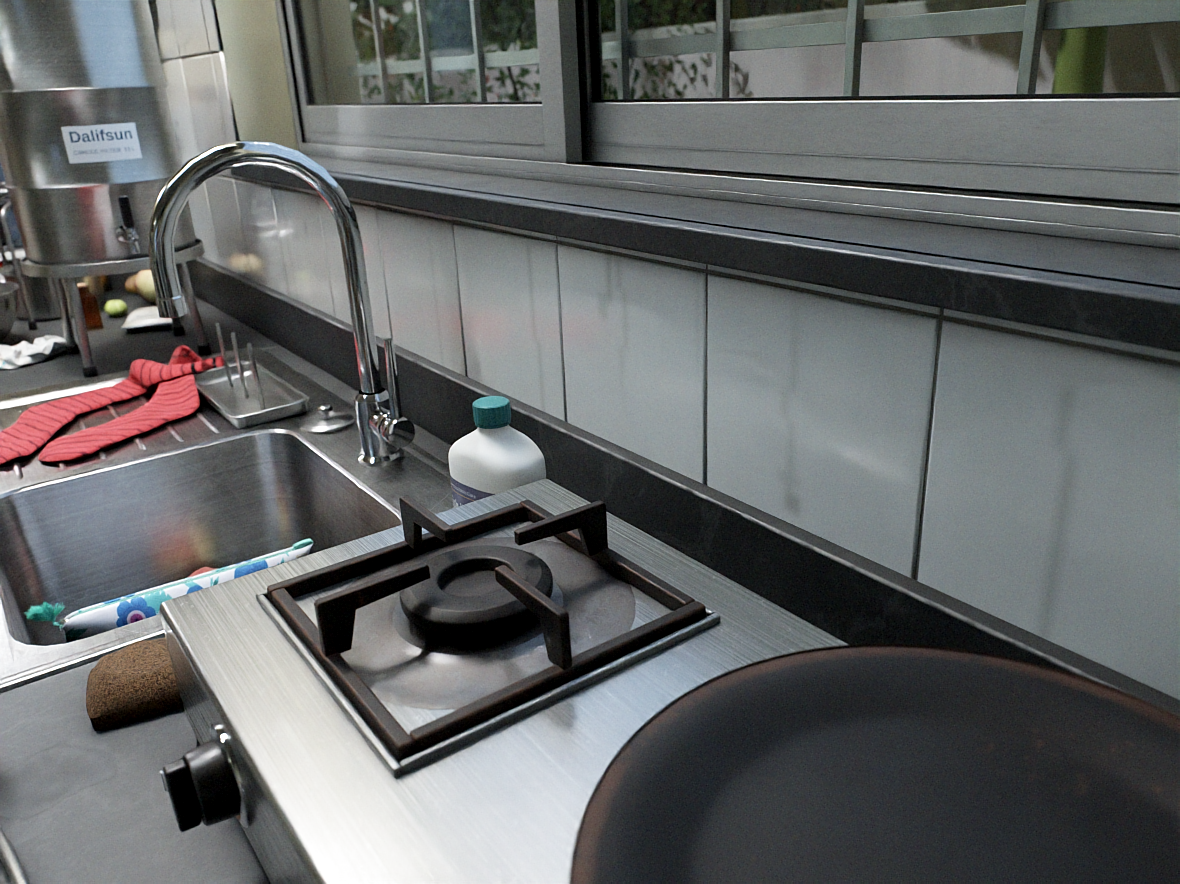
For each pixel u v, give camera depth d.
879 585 0.613
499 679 0.499
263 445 1.191
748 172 0.832
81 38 1.302
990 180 0.649
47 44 1.287
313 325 1.415
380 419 1.020
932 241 0.583
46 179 1.349
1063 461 0.505
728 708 0.382
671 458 0.792
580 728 0.460
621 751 0.358
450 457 0.799
